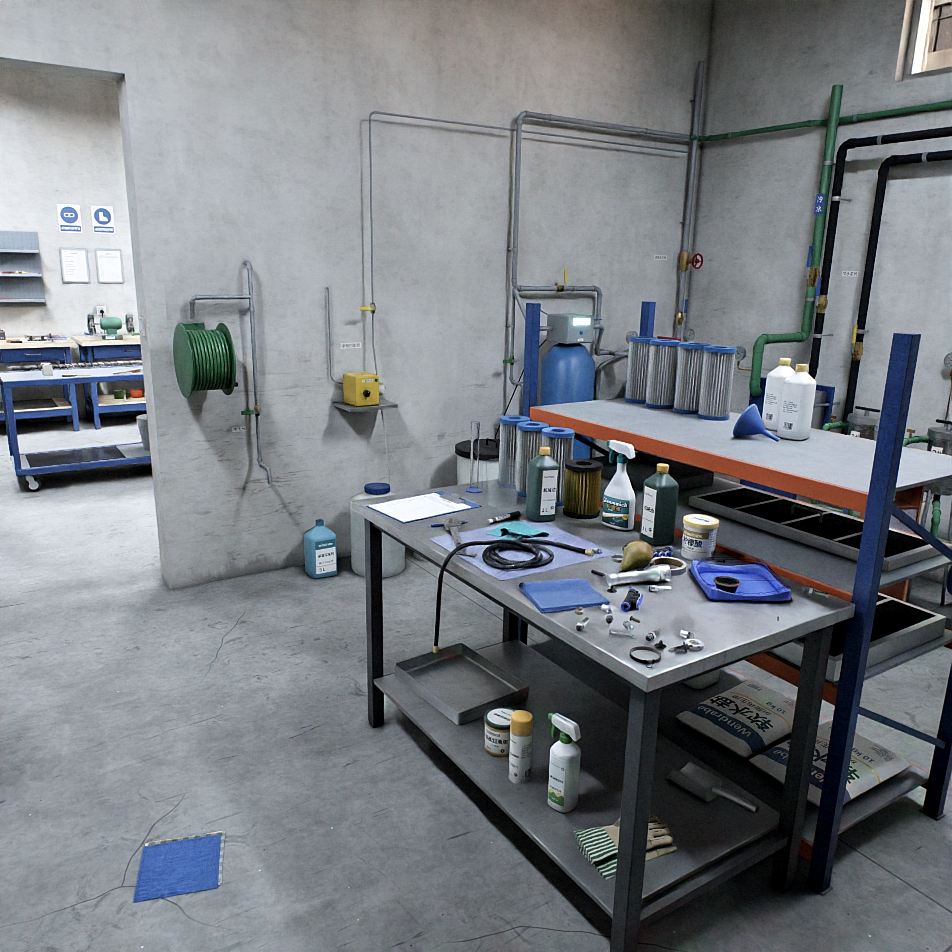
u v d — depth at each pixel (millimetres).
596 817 2148
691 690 2961
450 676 2861
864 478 2046
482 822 2417
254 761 2691
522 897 2133
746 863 2029
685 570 2121
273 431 4172
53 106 7568
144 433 6247
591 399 4728
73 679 3192
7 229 7598
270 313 4019
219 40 3604
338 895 2128
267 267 3957
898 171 4257
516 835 2365
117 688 3132
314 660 3380
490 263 4646
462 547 2203
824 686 2073
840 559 2213
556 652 3233
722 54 5084
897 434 1827
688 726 2727
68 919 2035
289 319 4079
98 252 8050
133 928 2011
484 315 4707
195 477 4008
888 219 4334
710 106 5212
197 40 3556
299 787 2562
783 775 2382
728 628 1798
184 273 3755
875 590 1939
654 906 1873
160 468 3905
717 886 2183
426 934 2010
